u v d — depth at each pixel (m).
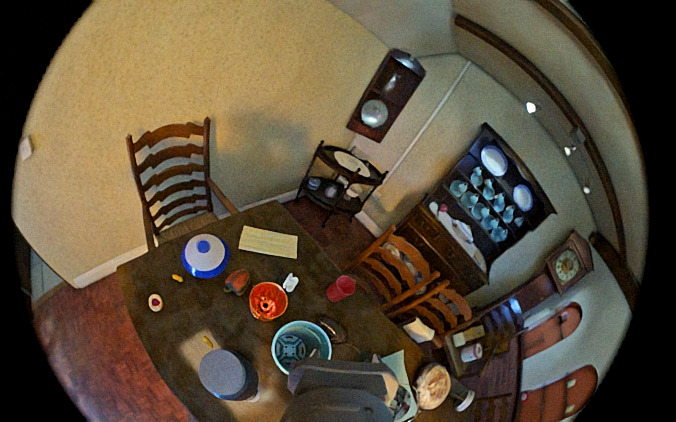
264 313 0.506
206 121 0.667
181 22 0.266
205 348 0.375
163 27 0.225
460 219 1.573
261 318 0.529
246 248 0.670
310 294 0.675
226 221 0.714
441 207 1.548
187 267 0.505
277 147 1.332
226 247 0.632
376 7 0.595
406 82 1.425
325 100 1.266
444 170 1.557
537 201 0.974
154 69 0.345
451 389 0.525
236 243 0.674
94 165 0.332
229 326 0.463
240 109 0.860
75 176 0.238
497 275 1.443
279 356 0.464
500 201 1.165
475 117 1.177
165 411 0.316
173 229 0.820
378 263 1.014
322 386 0.113
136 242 0.807
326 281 0.745
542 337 0.650
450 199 1.583
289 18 0.557
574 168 0.562
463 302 0.786
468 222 1.525
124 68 0.221
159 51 0.300
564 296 0.620
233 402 0.293
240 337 0.456
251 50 0.609
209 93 0.649
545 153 0.806
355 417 0.062
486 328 1.294
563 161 0.671
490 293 1.533
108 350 0.315
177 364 0.289
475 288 1.272
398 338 0.677
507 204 1.208
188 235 0.586
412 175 1.783
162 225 0.768
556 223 0.859
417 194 1.819
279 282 0.627
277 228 0.817
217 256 0.565
